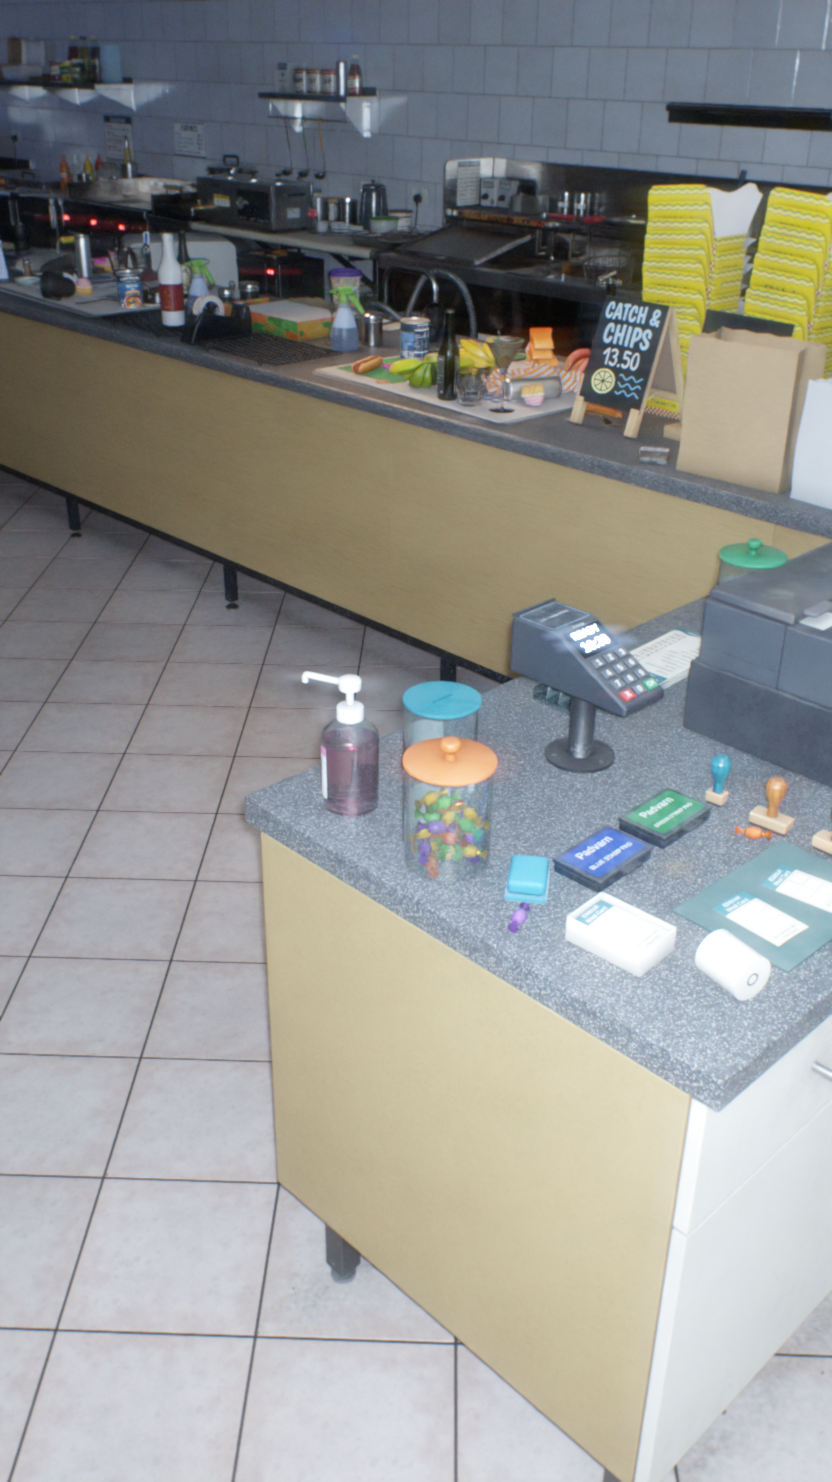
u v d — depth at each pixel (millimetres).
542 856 1563
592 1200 1429
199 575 4813
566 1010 1354
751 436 2849
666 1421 1502
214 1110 2403
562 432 3283
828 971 1374
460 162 6038
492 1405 1889
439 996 1513
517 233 5842
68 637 4299
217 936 2871
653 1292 1405
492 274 5454
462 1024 1498
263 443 4011
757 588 1751
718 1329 1519
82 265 5169
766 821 1614
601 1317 1488
